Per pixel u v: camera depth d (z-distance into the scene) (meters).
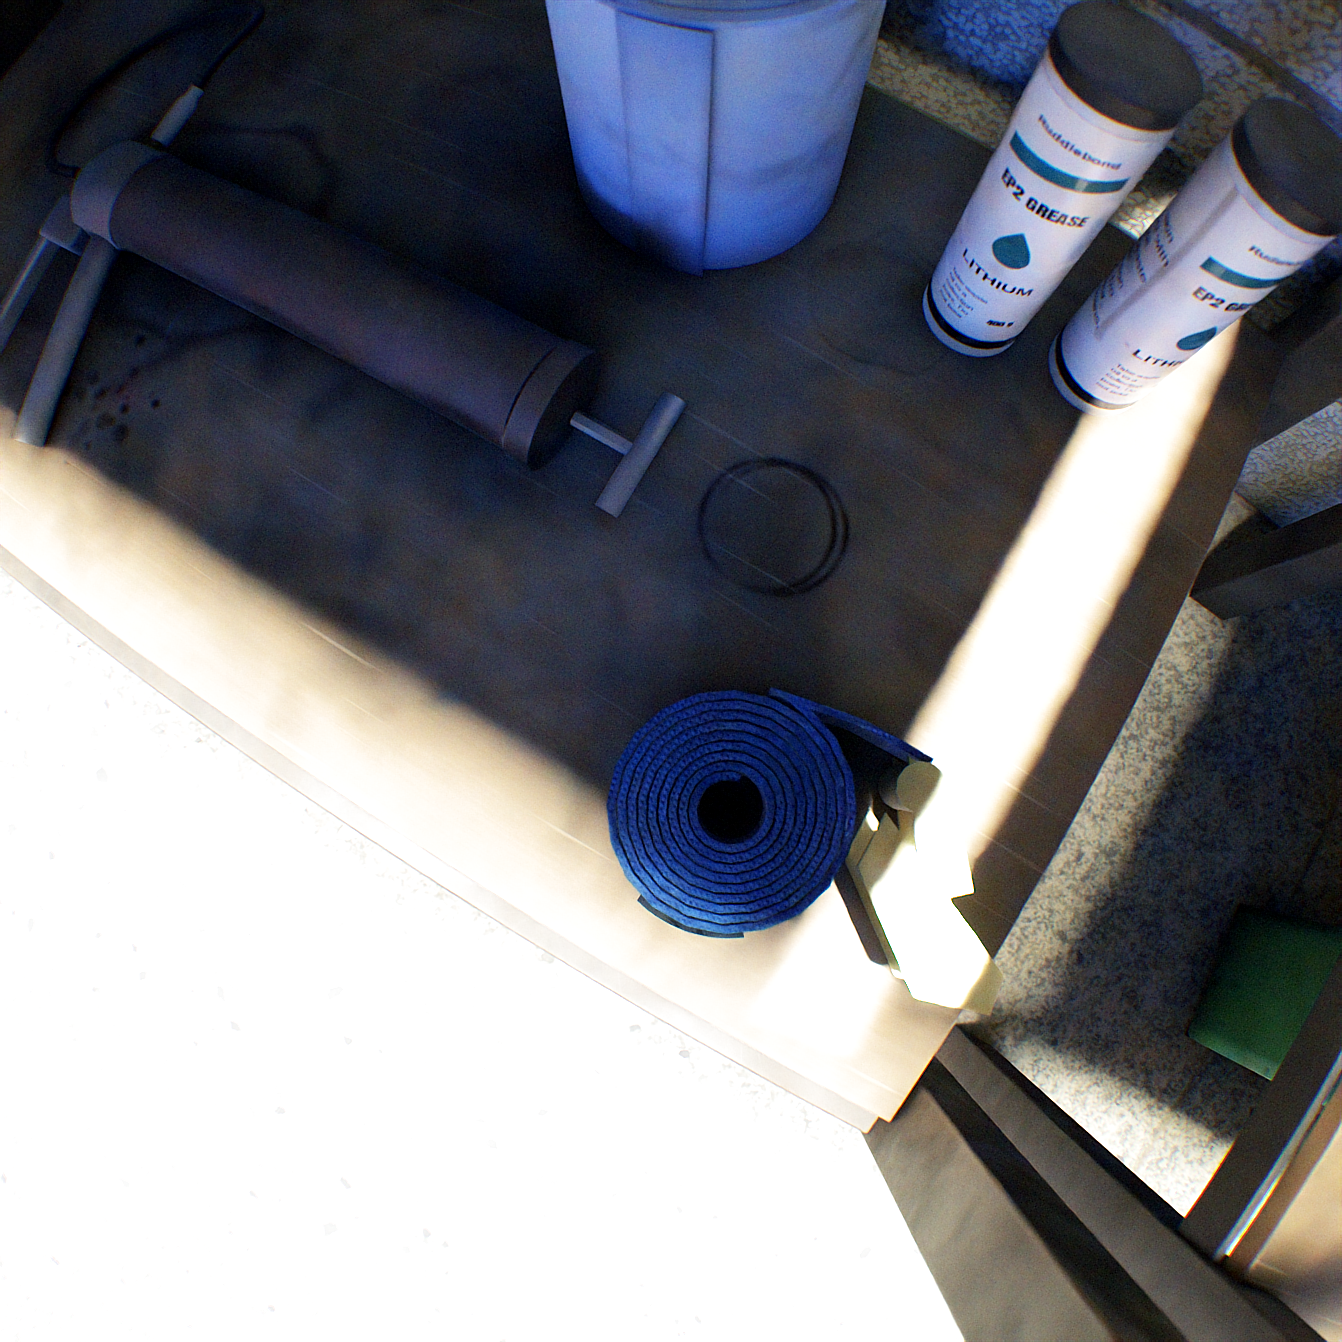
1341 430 0.623
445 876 0.501
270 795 0.802
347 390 0.492
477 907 0.500
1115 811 0.800
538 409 0.431
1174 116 0.263
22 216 0.501
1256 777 0.801
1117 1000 0.791
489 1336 0.774
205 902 0.796
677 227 0.449
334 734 0.482
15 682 0.807
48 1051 0.788
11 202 0.502
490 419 0.443
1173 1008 0.790
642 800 0.440
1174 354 0.399
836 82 0.353
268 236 0.437
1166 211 0.339
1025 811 0.480
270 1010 0.791
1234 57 0.383
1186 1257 0.354
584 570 0.487
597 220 0.495
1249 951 0.740
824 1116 0.787
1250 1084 0.786
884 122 0.501
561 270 0.495
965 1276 0.315
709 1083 0.788
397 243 0.497
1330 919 0.794
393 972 0.793
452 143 0.501
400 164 0.500
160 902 0.796
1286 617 0.809
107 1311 0.771
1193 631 0.809
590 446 0.490
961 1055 0.737
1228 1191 0.363
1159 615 0.485
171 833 0.800
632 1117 0.787
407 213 0.498
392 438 0.490
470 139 0.501
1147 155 0.292
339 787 0.481
